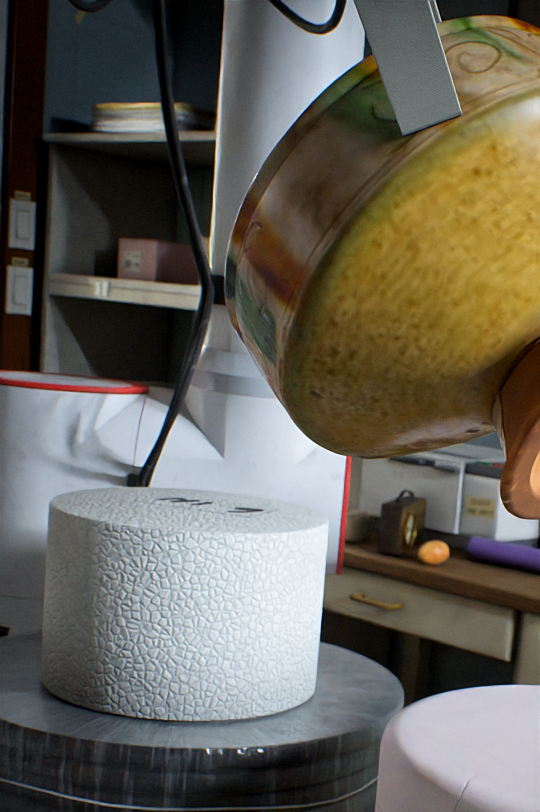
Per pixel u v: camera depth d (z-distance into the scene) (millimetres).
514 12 2815
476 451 2768
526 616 2207
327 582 2491
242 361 845
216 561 660
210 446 855
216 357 853
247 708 684
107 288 3099
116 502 719
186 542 654
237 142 826
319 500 859
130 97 3440
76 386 838
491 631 2255
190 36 3477
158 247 3114
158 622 659
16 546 850
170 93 809
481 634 2269
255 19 807
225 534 659
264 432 847
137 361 3498
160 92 813
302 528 695
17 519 847
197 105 3479
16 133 3184
